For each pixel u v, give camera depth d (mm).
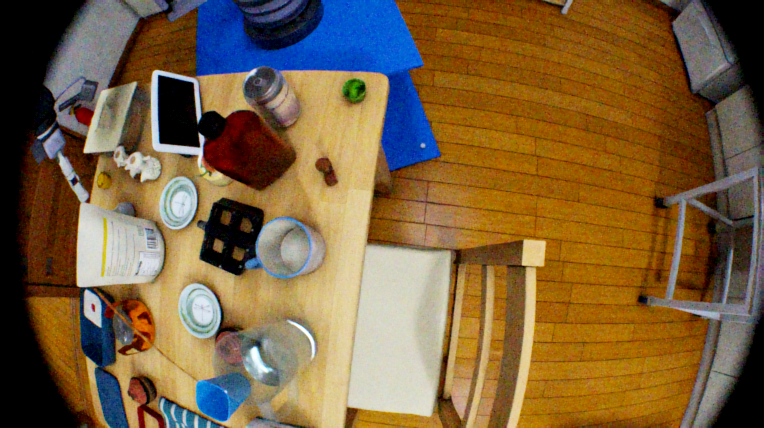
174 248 555
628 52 1283
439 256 772
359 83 543
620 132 1236
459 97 1290
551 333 1157
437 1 1359
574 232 1199
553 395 1122
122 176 585
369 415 1157
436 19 1345
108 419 502
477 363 597
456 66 1308
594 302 1160
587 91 1267
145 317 541
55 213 1137
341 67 715
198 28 769
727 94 1054
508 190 1234
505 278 1196
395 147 1264
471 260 672
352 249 536
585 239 1193
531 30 1317
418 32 1339
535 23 1321
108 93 533
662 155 1211
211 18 770
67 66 989
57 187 1136
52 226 1116
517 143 1254
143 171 534
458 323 812
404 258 776
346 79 574
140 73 1434
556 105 1265
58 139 256
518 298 449
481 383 577
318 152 559
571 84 1274
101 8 1069
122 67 1452
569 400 1113
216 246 550
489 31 1324
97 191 588
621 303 1149
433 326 754
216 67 741
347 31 728
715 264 1123
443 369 1063
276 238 512
